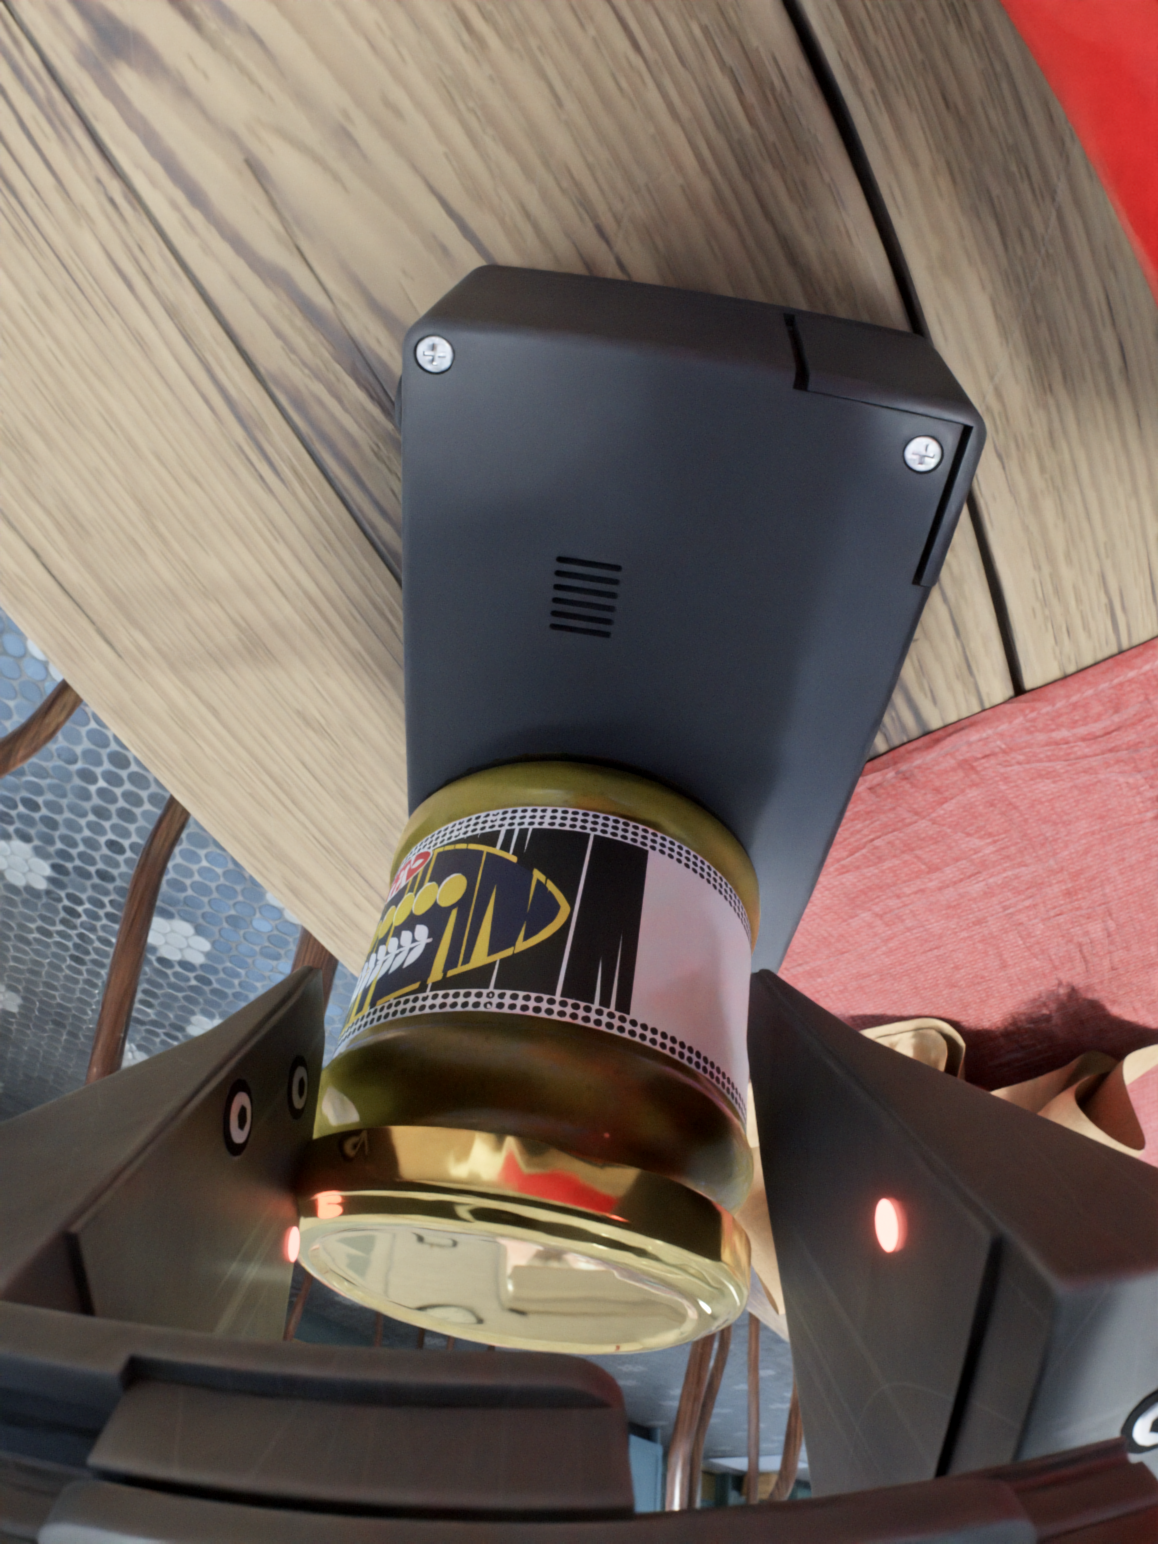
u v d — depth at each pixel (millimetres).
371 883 251
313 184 134
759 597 137
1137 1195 63
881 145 125
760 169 129
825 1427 88
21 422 164
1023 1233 60
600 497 129
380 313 149
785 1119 109
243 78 122
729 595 137
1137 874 228
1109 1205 62
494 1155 102
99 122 125
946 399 114
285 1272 103
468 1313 133
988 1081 302
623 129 127
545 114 126
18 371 157
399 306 149
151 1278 68
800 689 147
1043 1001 269
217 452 169
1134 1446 55
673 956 132
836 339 128
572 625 144
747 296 144
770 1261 271
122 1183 66
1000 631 199
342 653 200
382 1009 127
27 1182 63
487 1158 102
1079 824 218
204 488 174
